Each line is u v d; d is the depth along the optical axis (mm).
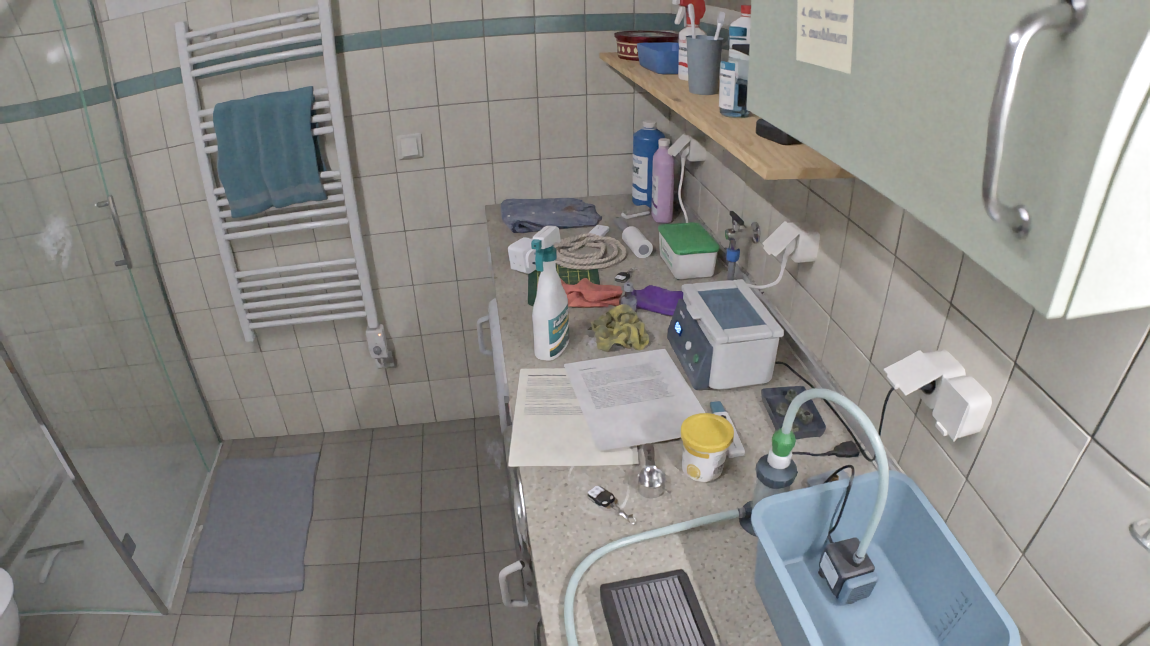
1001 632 592
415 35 1775
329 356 2299
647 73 1505
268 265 2077
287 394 2359
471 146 1985
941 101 390
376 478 2259
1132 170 270
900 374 814
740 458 1059
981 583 643
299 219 2014
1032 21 261
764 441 1091
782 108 643
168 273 2021
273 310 2088
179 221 1935
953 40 361
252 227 1998
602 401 1203
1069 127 279
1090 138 267
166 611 1670
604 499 979
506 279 1632
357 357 2319
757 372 1197
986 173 310
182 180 1866
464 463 2325
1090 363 554
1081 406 569
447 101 1898
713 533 924
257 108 1711
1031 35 264
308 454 2350
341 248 2092
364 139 1916
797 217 1265
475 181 2047
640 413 1170
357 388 2390
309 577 1866
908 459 942
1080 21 258
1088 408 559
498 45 1831
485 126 1958
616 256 1727
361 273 2062
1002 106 285
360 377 2366
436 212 2081
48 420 1265
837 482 822
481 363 2413
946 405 774
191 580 1798
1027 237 328
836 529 853
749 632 770
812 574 837
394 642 1677
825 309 1193
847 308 1110
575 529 944
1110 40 247
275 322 2104
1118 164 268
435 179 2023
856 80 495
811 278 1237
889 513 839
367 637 1687
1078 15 258
